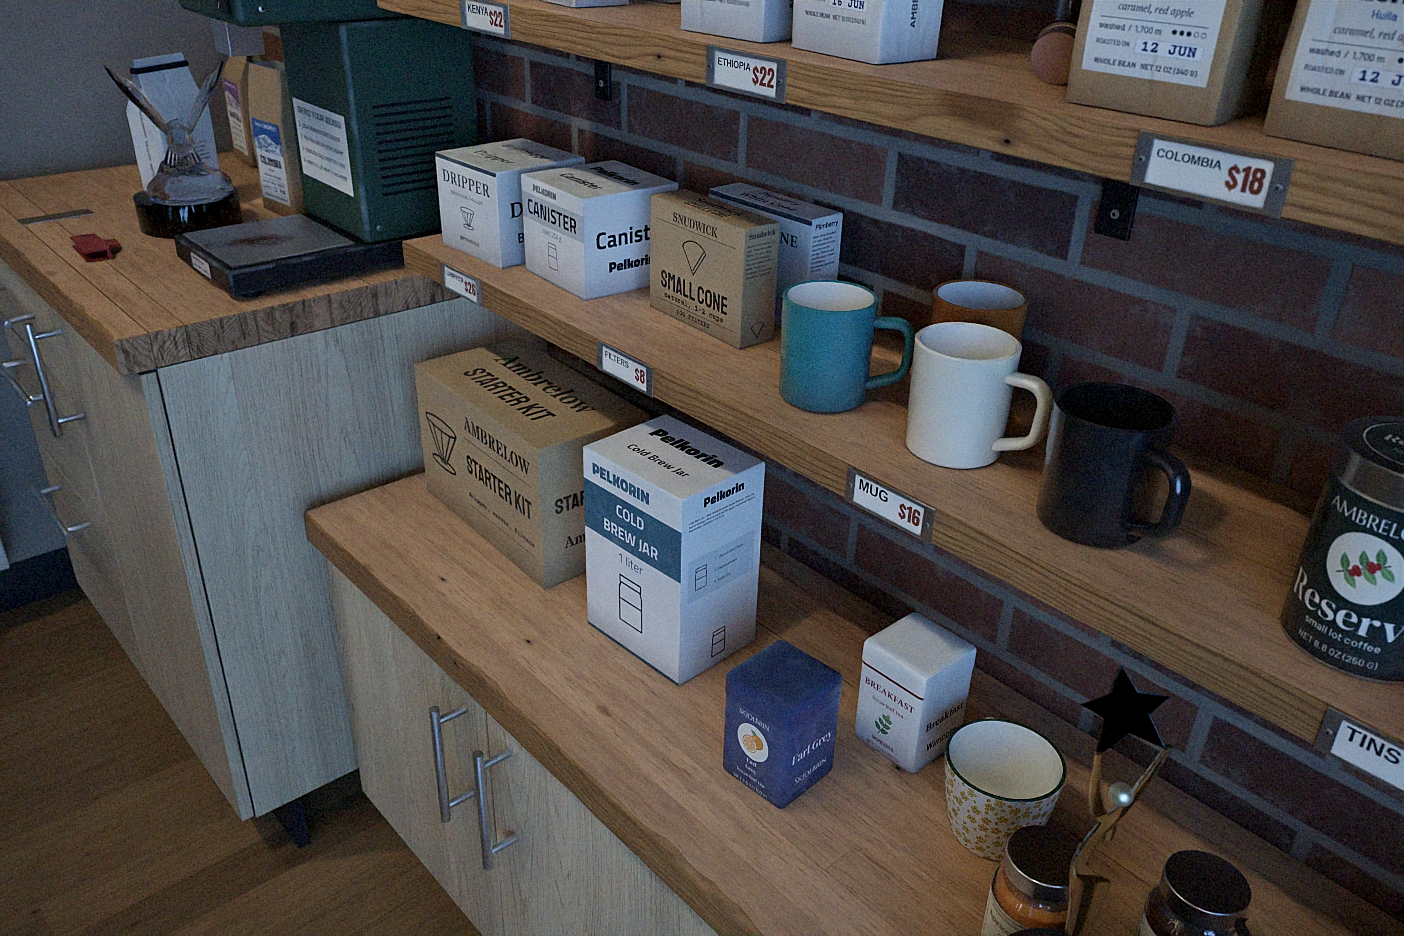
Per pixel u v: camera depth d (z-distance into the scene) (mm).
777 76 847
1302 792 977
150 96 1650
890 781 1064
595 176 1263
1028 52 899
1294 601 717
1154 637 746
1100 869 979
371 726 1579
